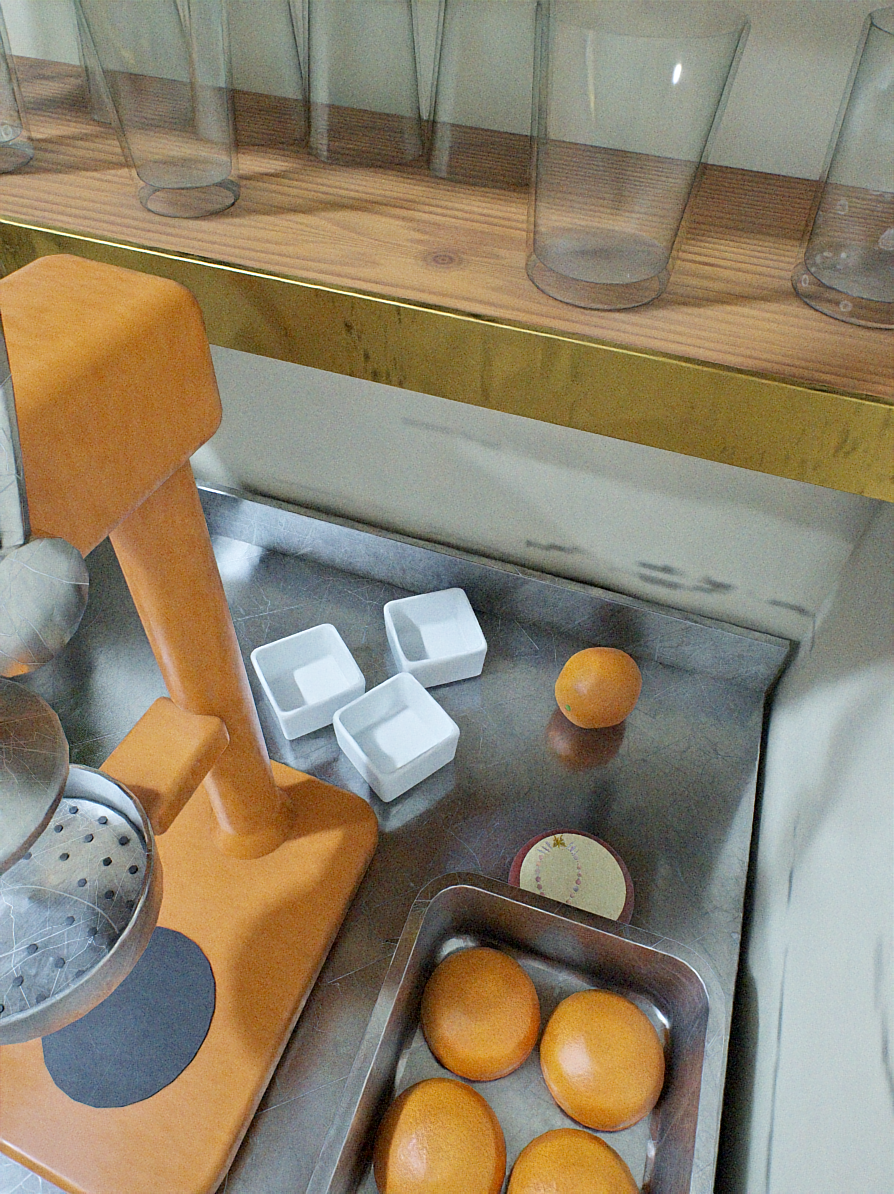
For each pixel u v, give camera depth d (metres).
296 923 0.514
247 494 0.752
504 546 0.705
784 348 0.306
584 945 0.500
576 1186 0.417
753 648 0.657
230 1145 0.434
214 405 0.305
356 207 0.383
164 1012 0.474
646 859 0.582
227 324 0.339
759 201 0.405
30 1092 0.446
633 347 0.288
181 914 0.515
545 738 0.650
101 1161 0.426
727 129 0.429
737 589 0.648
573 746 0.646
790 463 0.294
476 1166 0.425
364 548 0.737
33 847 0.367
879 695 0.446
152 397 0.270
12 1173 0.445
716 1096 0.425
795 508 0.577
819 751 0.526
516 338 0.297
